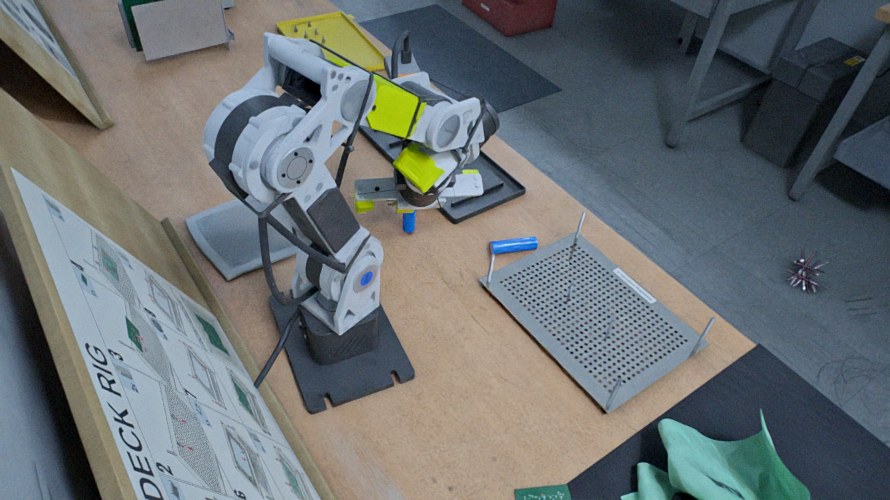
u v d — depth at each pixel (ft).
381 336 2.537
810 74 7.665
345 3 11.109
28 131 2.113
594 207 7.638
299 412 2.311
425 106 2.018
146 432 1.328
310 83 1.826
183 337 1.996
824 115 8.059
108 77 3.795
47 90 3.658
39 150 2.071
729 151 8.652
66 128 3.417
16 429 1.092
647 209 7.674
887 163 7.384
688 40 10.430
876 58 6.604
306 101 1.716
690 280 6.876
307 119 1.615
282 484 1.834
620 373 2.482
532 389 2.443
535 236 3.051
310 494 1.995
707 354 2.616
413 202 2.596
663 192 7.927
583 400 2.423
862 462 2.306
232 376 2.162
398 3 11.243
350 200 3.151
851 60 7.899
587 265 2.889
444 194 2.667
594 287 2.795
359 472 2.165
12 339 1.429
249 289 2.705
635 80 9.853
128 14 3.764
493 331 2.629
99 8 4.402
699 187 8.045
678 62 10.356
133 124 3.480
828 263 7.204
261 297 2.679
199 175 3.212
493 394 2.416
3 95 2.155
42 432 1.296
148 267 2.215
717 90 9.796
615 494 2.162
